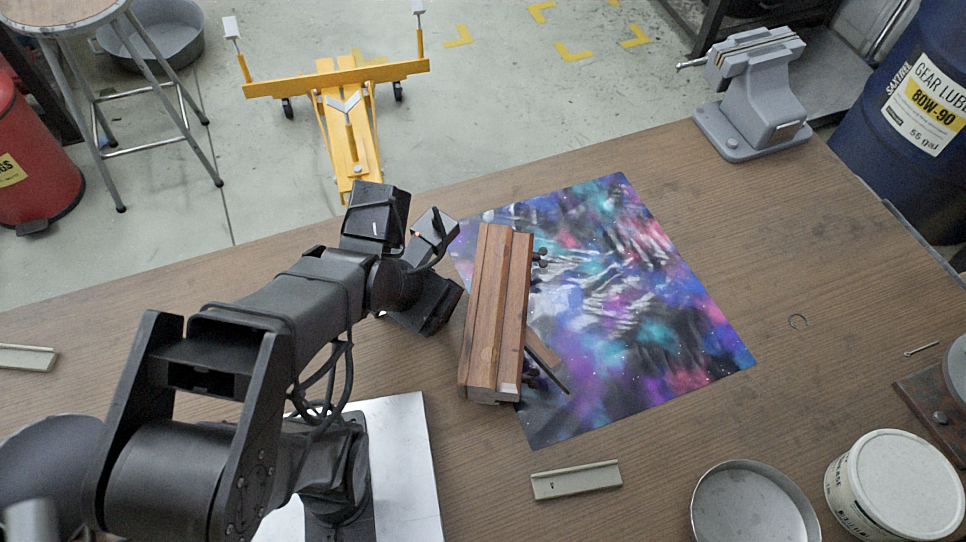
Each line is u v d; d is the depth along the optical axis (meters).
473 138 2.270
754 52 0.965
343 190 1.505
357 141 1.584
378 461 0.718
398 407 0.753
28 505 0.175
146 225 2.019
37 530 0.173
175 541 0.321
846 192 0.980
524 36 2.598
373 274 0.546
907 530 0.634
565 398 0.780
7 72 2.087
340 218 0.925
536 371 0.748
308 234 0.908
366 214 0.616
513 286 0.805
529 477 0.727
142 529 0.320
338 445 0.533
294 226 2.033
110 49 2.402
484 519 0.701
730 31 2.492
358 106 1.664
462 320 0.838
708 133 1.028
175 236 1.999
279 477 0.401
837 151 2.145
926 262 0.910
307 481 0.463
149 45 1.915
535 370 0.747
